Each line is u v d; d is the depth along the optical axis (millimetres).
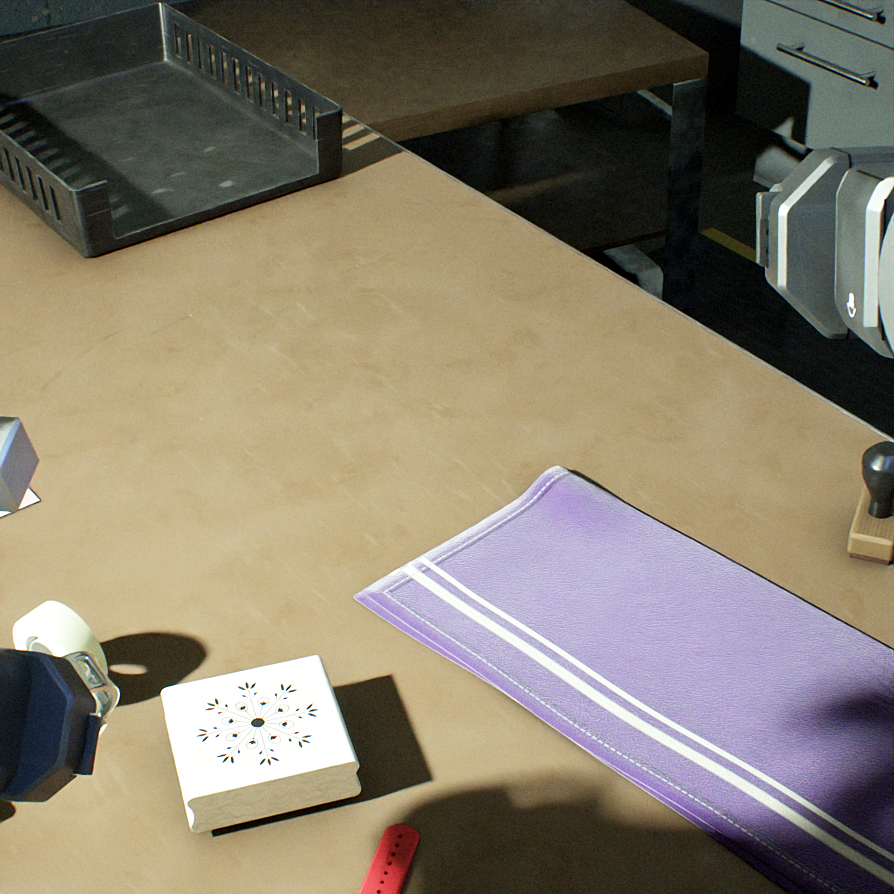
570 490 1036
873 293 449
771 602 954
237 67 1654
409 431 1113
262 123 1526
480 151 2825
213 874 802
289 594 976
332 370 1179
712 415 1119
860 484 1050
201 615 962
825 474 1060
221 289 1280
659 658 918
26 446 574
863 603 955
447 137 2876
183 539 1022
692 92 2453
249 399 1150
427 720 886
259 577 990
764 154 3027
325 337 1216
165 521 1038
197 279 1294
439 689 906
